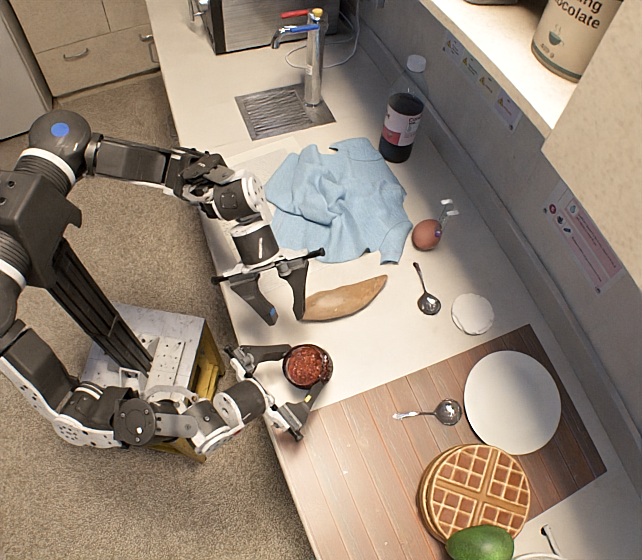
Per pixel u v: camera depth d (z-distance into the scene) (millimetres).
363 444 769
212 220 973
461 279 948
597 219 367
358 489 730
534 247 917
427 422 795
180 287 1885
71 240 1954
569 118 362
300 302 666
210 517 1462
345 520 704
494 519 649
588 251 768
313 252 640
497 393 821
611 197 345
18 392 1597
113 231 1994
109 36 2142
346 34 1362
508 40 484
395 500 725
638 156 306
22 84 1988
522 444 770
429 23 1002
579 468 764
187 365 1246
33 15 1862
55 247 652
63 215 660
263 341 850
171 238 1998
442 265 961
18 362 549
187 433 551
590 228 747
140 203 2080
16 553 1315
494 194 980
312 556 1426
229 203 596
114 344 981
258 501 1505
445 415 802
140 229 2009
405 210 1025
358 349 856
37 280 630
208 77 1210
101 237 1974
